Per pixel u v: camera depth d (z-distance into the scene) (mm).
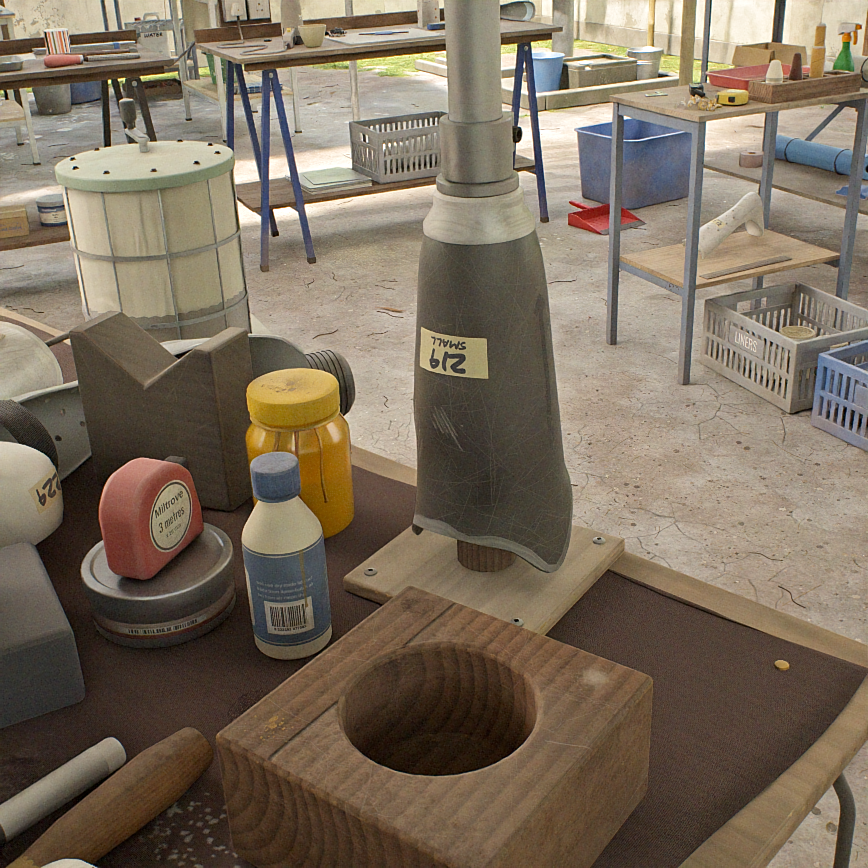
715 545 2409
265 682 671
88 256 1910
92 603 713
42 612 653
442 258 645
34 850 526
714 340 3213
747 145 5945
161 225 1871
